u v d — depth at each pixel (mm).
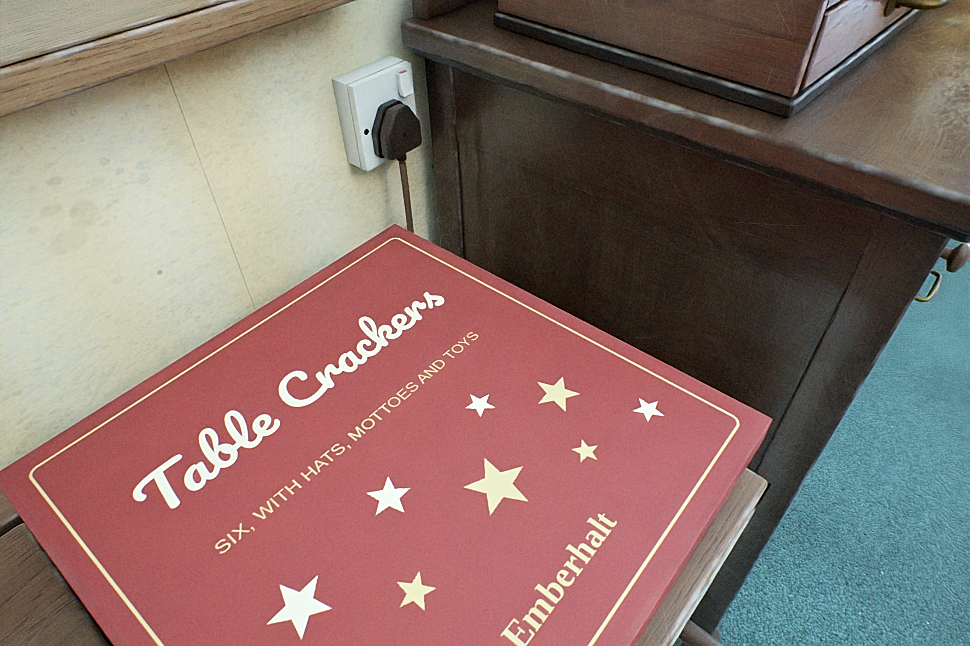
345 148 633
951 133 412
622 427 395
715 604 808
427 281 501
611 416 402
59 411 526
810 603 1096
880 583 1119
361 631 309
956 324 1589
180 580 329
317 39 556
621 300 629
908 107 440
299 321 470
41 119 424
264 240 609
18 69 365
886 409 1398
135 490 368
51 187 447
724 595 783
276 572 331
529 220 655
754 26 416
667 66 470
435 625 310
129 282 523
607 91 475
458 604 318
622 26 482
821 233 454
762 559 1154
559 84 500
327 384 424
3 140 413
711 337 577
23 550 404
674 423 397
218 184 545
